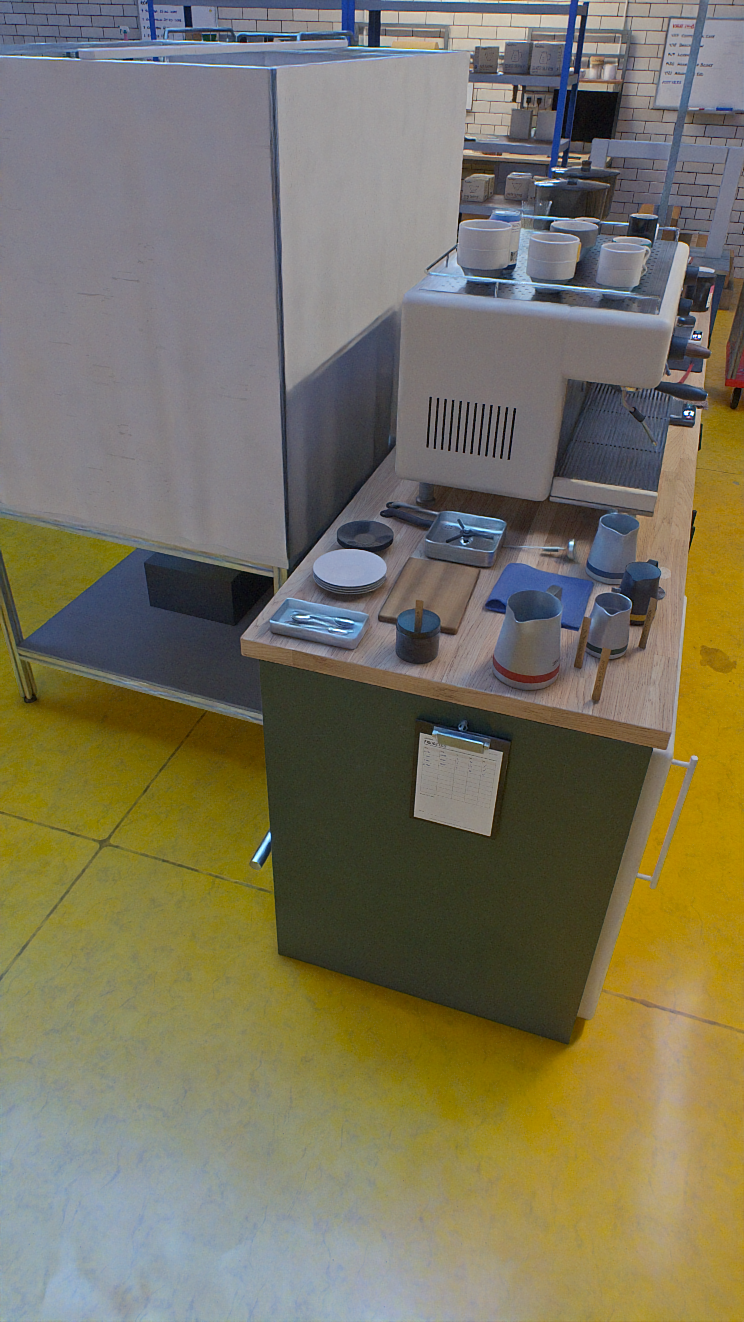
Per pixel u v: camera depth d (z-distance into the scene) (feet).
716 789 8.518
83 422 6.913
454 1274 5.190
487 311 5.513
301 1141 5.784
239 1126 5.853
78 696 9.470
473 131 25.723
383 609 5.349
